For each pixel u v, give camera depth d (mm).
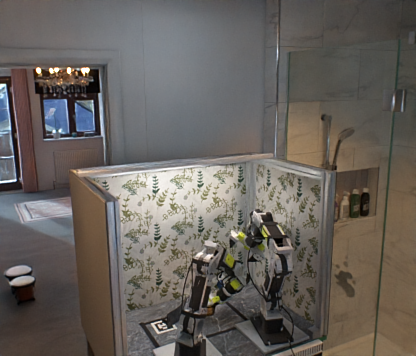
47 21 1864
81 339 3266
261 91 2432
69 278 4309
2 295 3971
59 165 7981
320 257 1782
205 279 1681
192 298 1655
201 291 1677
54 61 1895
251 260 2027
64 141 8033
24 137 7593
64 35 1905
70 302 3828
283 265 1664
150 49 2095
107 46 1999
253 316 2007
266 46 2376
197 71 2230
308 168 1784
